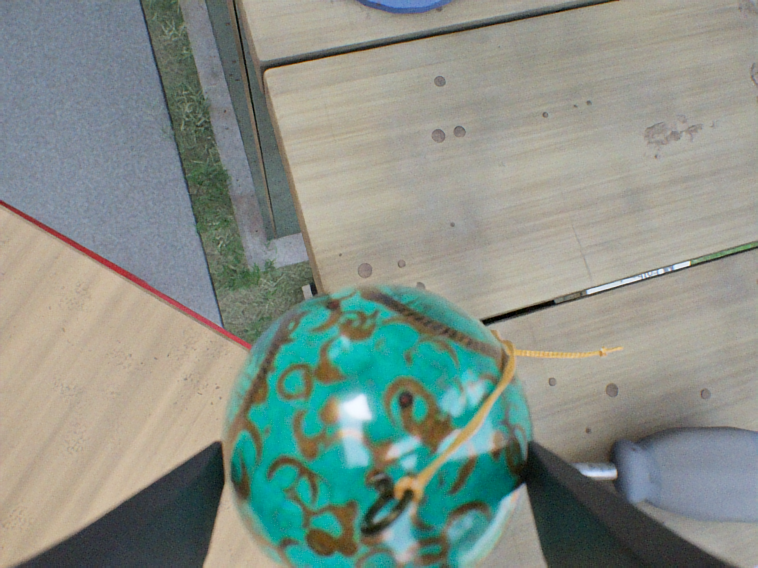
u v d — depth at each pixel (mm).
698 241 244
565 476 103
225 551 285
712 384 235
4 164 1045
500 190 236
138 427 288
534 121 243
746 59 261
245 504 117
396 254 226
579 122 245
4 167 1044
